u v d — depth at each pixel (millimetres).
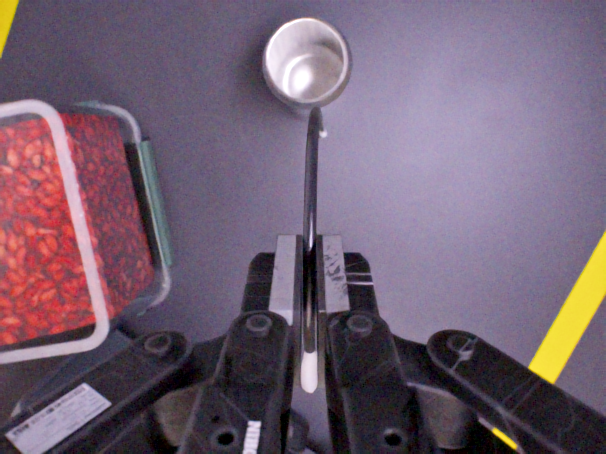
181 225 485
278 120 467
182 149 475
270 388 79
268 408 75
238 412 74
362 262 130
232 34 458
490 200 468
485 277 478
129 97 471
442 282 481
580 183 462
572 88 451
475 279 479
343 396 77
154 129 474
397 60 454
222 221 483
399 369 89
